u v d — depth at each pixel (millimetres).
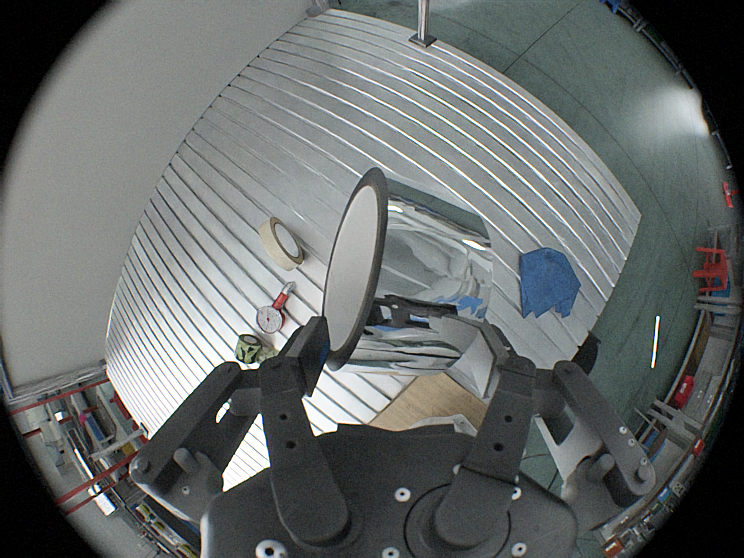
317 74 497
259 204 531
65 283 368
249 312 529
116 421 1197
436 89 455
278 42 506
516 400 51
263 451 542
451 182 461
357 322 91
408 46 460
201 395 63
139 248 590
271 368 78
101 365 631
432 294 86
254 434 543
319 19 486
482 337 92
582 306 425
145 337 596
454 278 89
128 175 449
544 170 429
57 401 1368
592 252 417
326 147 494
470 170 455
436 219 91
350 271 177
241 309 531
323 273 502
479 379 91
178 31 249
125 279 609
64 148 191
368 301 85
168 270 570
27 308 209
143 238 586
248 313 529
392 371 107
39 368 267
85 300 481
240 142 537
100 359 642
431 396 464
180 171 556
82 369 531
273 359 81
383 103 475
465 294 91
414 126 466
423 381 465
